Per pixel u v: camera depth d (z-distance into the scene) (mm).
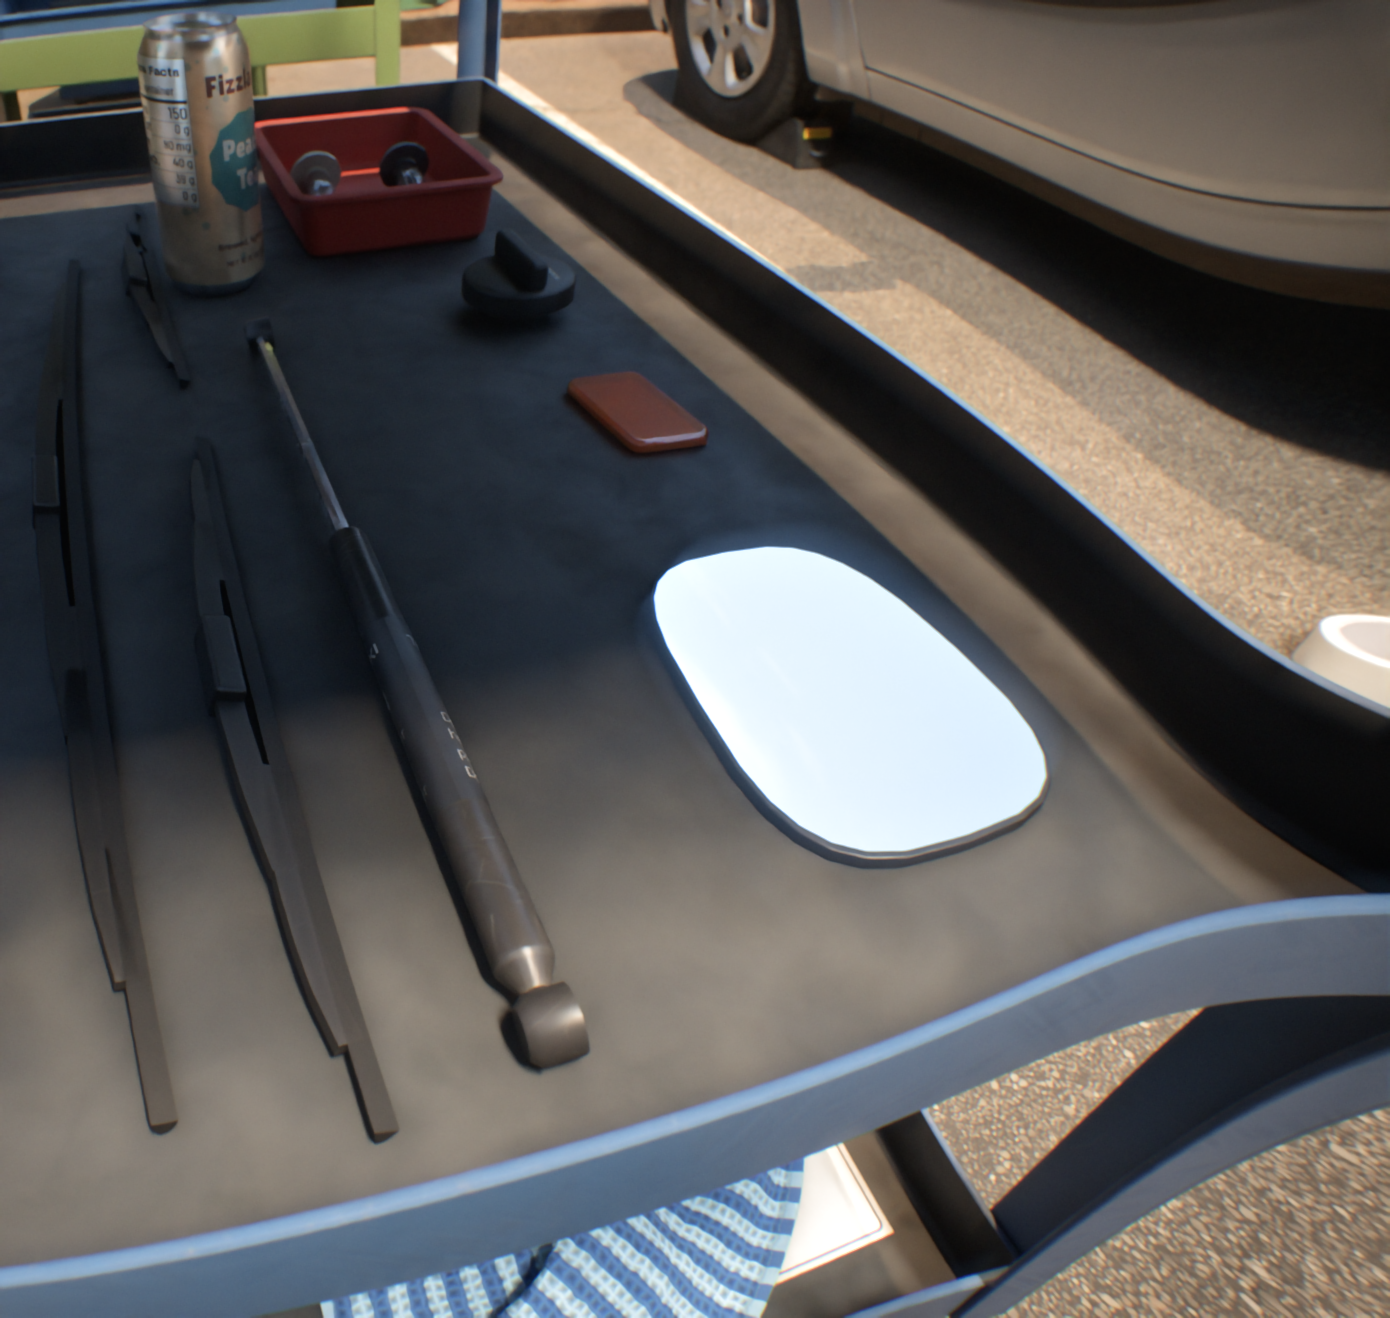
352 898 317
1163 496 1279
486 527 467
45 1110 268
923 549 443
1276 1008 336
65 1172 255
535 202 803
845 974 289
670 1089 266
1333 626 1001
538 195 815
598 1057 275
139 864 329
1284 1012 334
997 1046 241
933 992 281
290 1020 287
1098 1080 693
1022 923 295
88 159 886
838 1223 522
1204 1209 638
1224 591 1120
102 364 610
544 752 360
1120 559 366
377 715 377
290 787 344
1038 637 395
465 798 323
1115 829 319
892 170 2335
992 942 292
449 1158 255
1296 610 1089
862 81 1993
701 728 367
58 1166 256
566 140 778
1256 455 1352
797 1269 505
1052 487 397
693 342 605
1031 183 1728
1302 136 1218
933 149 2486
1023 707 366
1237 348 1621
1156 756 342
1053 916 296
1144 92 1355
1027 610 408
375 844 332
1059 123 1514
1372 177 1183
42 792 354
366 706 381
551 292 608
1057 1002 235
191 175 628
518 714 375
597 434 527
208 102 604
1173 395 1495
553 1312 470
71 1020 289
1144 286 1835
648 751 359
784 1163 246
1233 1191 647
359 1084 265
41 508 467
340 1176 253
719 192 2208
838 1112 233
